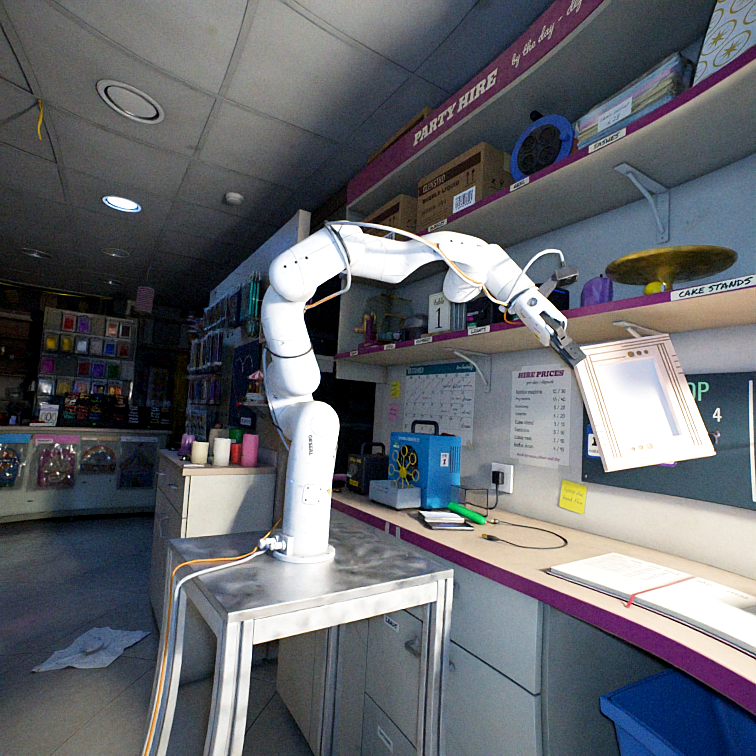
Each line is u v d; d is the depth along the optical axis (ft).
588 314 3.084
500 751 2.794
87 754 5.447
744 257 3.130
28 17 5.884
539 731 2.622
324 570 2.801
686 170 3.323
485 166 4.287
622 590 2.395
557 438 4.235
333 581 2.625
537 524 4.122
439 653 2.874
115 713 5.897
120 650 7.121
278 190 9.134
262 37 5.399
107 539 12.691
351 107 6.518
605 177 3.456
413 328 5.152
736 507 3.038
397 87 6.061
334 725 3.833
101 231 11.804
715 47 2.743
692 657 1.942
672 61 2.967
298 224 7.319
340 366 6.389
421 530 3.641
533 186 3.663
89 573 10.163
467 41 5.270
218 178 8.762
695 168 3.302
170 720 3.123
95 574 10.114
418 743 2.899
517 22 5.036
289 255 2.744
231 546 3.176
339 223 2.664
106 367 18.469
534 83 3.913
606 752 2.856
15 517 13.619
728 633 2.045
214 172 8.540
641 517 3.531
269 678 6.553
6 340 20.066
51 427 14.020
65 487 14.258
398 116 6.659
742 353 3.077
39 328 20.635
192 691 6.195
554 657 2.667
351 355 5.902
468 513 4.027
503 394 4.835
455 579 3.245
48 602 8.822
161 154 8.000
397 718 3.656
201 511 6.540
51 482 14.014
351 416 9.625
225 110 6.720
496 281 3.130
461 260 2.892
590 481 3.879
